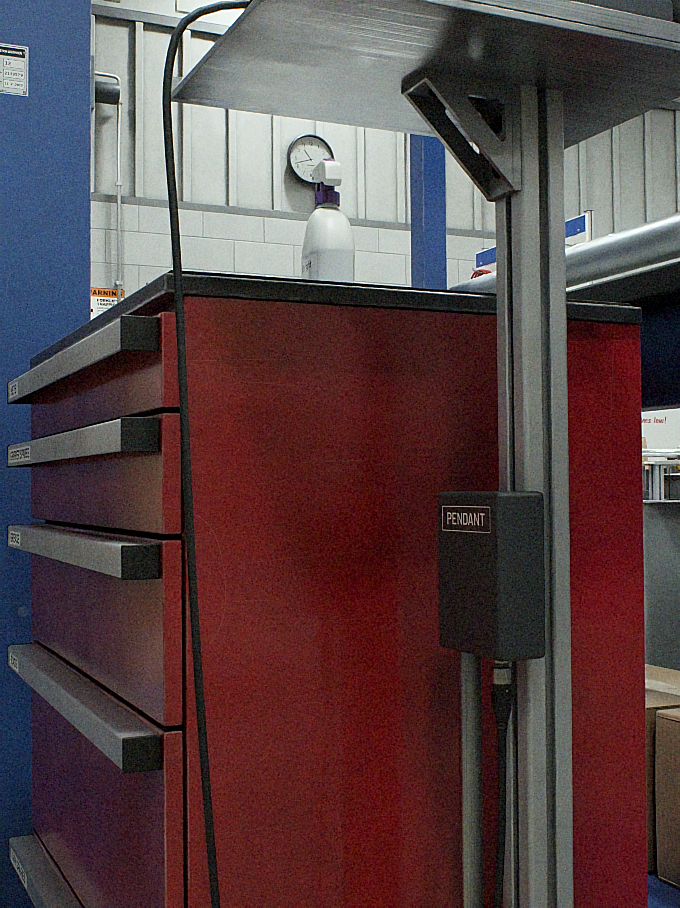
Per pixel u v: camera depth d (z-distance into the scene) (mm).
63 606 1259
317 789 942
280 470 937
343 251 1508
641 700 1082
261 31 750
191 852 897
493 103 871
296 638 938
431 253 1661
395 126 952
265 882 921
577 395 1061
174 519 901
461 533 851
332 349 959
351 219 7536
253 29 747
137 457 968
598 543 1066
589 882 1052
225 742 911
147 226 6965
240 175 7255
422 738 984
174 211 762
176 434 903
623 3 795
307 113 917
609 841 1062
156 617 912
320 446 952
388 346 981
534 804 840
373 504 971
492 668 831
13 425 1683
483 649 823
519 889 850
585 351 1066
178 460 903
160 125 7047
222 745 910
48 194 1713
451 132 867
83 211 1734
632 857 1072
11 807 1666
